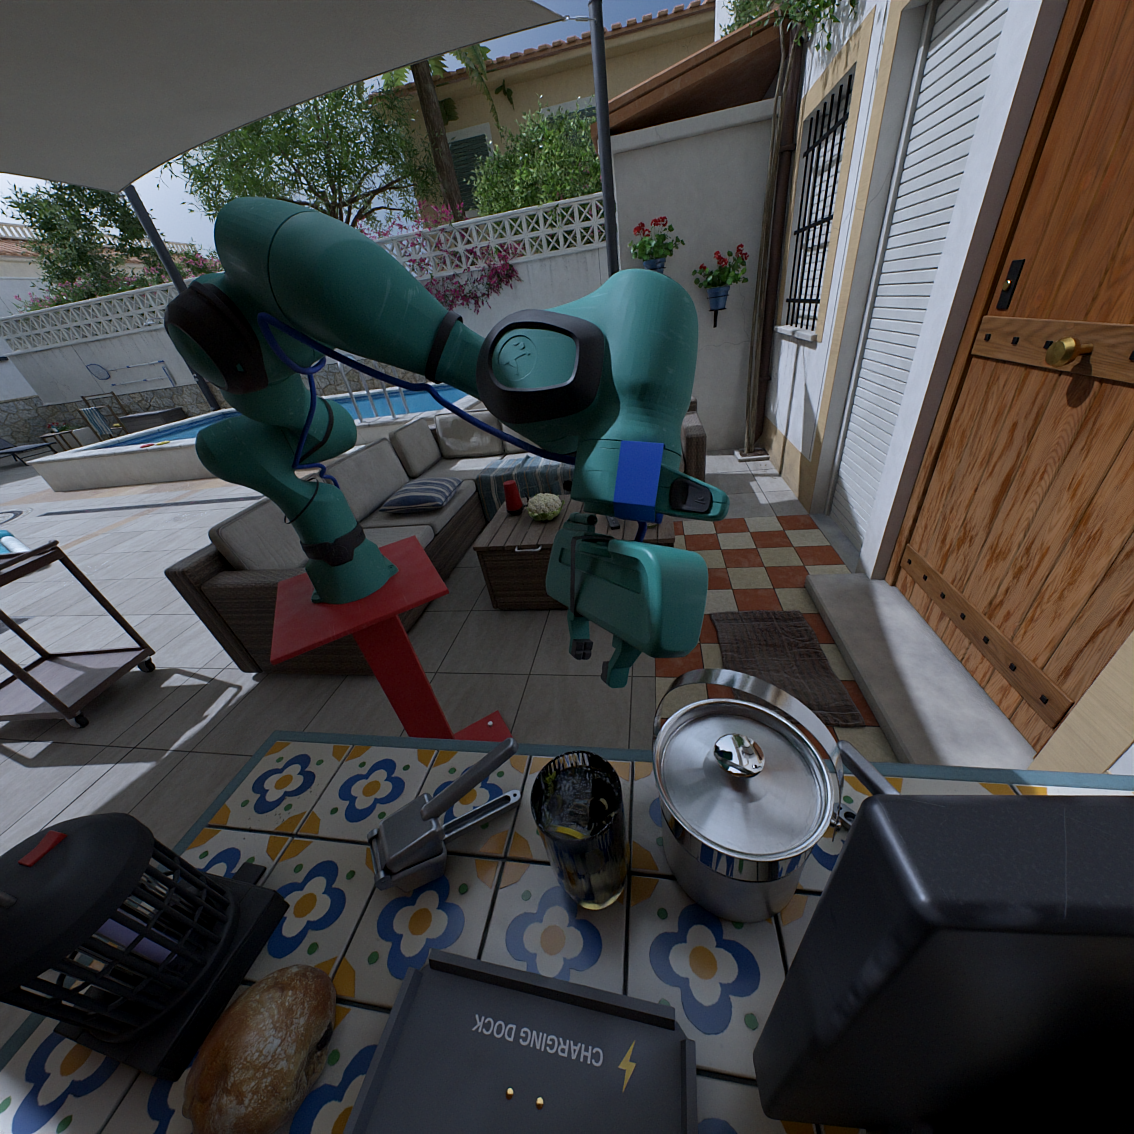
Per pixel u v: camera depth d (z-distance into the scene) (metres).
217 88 1.977
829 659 1.660
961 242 1.306
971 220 1.263
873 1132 0.260
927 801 0.112
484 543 2.003
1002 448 1.264
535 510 2.067
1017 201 1.170
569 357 0.303
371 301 0.380
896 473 1.698
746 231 3.057
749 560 2.319
